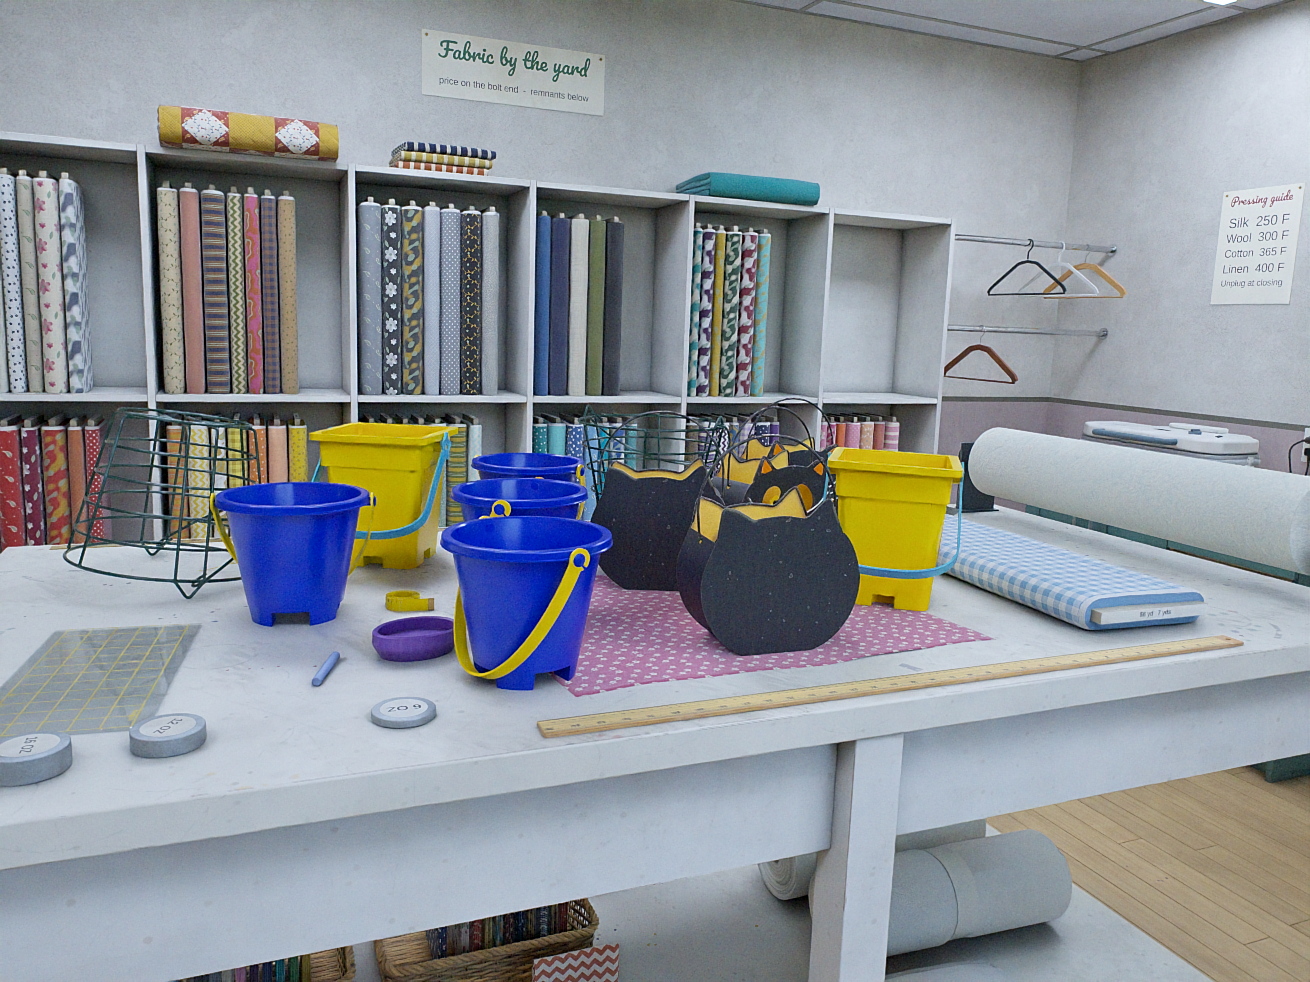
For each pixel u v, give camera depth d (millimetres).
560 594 957
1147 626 1307
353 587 1356
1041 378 4328
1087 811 2677
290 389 2892
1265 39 3397
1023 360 4273
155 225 2868
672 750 919
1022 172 4116
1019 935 1814
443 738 882
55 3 2755
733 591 1113
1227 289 3549
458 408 3342
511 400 3110
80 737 858
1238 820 2657
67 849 732
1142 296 3891
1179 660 1172
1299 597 1487
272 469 2906
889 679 1058
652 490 1370
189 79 2908
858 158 3807
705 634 1204
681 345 3324
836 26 3684
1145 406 3891
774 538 1119
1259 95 3422
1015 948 1775
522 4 3238
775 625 1137
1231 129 3522
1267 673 1234
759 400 3451
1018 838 1844
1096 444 1798
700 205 3357
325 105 3059
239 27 2936
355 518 1203
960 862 1761
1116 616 1257
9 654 1052
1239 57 3487
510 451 3347
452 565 1495
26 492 2675
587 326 3230
